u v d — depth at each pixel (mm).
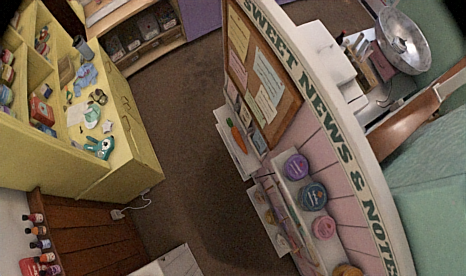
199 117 2347
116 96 1608
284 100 745
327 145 642
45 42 1000
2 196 686
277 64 643
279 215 1567
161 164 2284
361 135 473
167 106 2361
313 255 1145
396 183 533
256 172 1897
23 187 819
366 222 571
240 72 1022
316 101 562
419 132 850
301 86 596
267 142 1160
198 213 2229
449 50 1038
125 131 1489
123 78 2134
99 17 1552
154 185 2258
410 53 1380
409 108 779
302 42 501
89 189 1354
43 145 725
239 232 2210
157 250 2178
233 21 777
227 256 2180
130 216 2216
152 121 2340
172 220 2217
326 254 828
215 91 2384
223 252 2184
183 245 1965
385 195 456
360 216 618
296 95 632
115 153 1380
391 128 765
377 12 2449
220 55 2442
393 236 448
